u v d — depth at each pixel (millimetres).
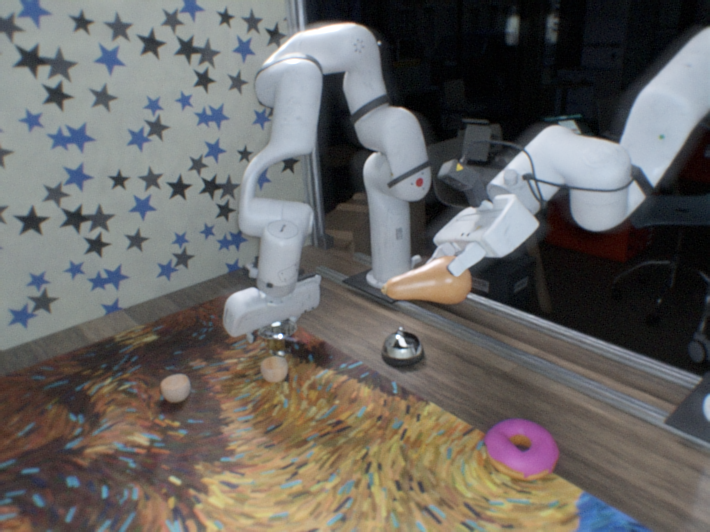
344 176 5962
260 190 1513
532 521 694
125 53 1195
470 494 741
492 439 786
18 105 1091
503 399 926
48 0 1078
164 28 1235
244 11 1348
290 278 997
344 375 1019
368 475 784
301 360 1075
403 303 1239
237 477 796
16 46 1063
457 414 897
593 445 813
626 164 679
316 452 834
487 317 1190
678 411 831
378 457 816
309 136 999
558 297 3038
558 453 767
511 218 664
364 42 1027
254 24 1375
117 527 726
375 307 1266
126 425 922
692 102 713
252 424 904
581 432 840
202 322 1248
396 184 1131
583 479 754
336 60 1030
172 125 1304
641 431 834
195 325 1237
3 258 1143
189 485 787
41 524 738
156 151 1296
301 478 787
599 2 7434
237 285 1429
